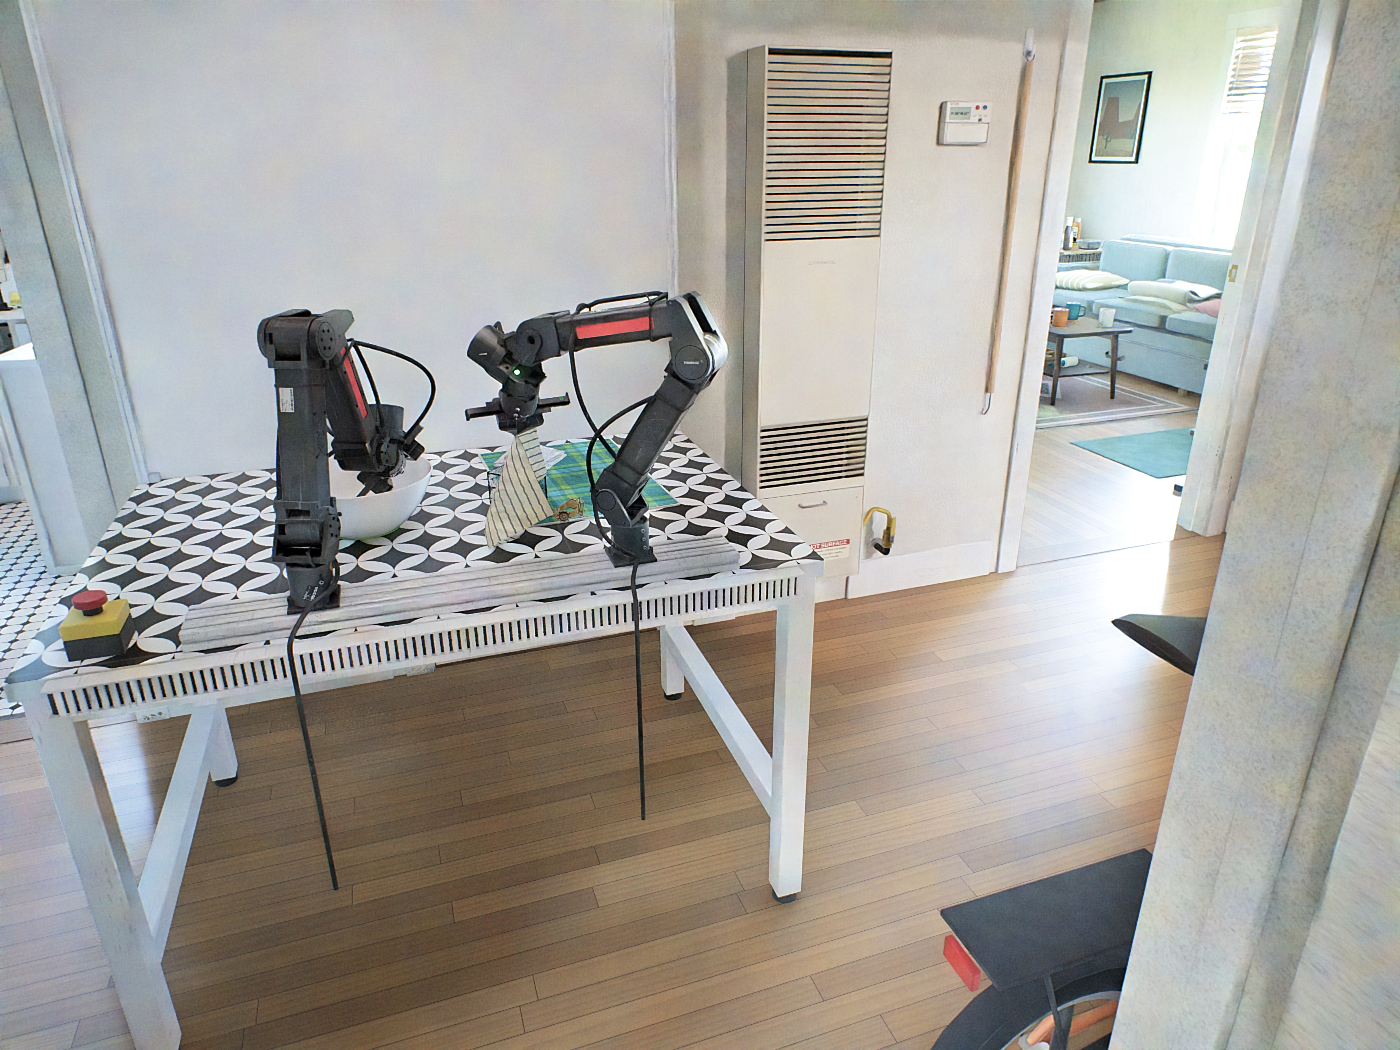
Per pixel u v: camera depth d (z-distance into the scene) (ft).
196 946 5.630
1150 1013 2.287
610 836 6.518
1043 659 8.752
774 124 7.523
